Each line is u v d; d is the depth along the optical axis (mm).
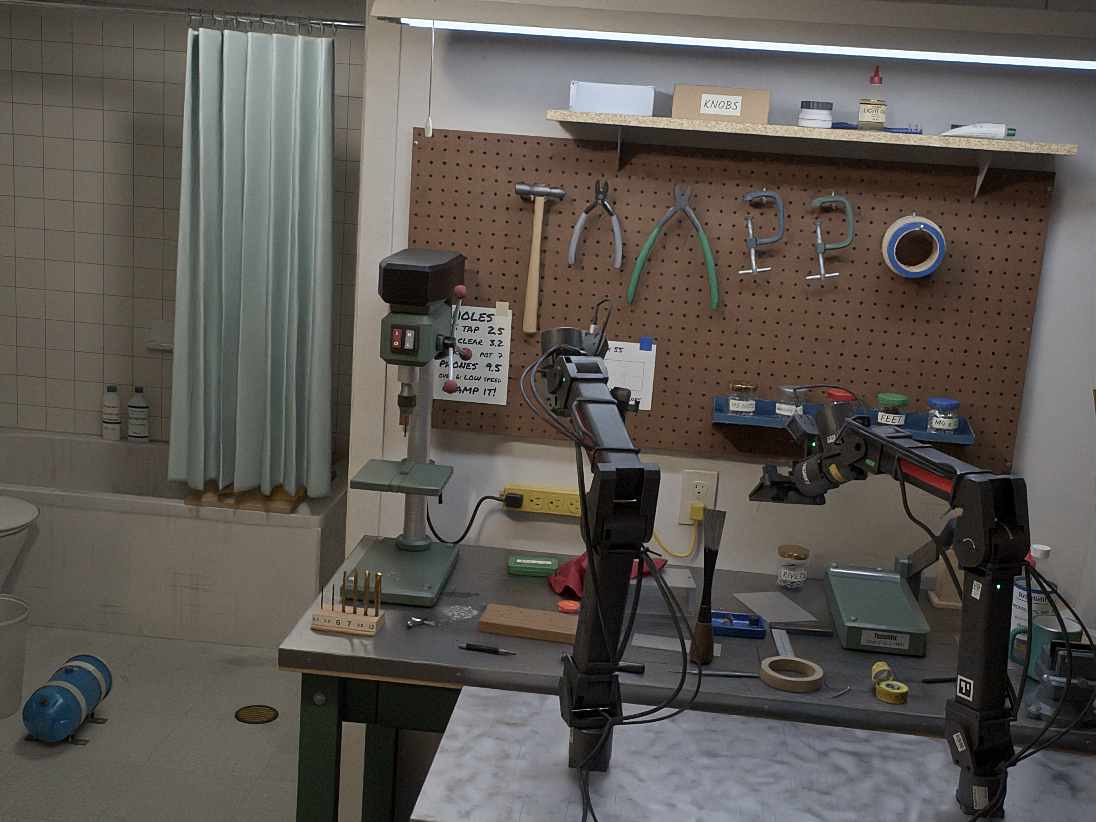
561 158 2635
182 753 3696
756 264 2641
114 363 5052
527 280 2667
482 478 2806
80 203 4941
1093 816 1924
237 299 4258
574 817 1814
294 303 4161
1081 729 2149
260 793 3515
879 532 2750
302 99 4042
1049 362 2650
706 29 2179
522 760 1960
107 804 3415
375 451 2804
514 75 2635
